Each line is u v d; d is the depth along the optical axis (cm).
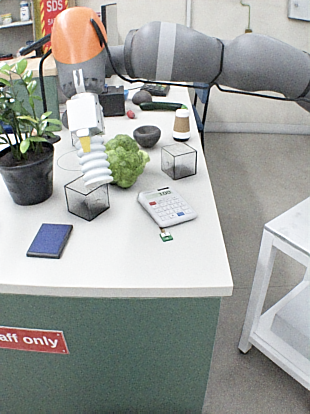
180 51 70.7
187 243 79.9
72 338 77.8
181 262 74.6
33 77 126.2
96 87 73.4
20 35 280.2
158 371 85.4
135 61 74.1
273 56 66.9
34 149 95.0
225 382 125.2
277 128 333.8
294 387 120.9
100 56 73.0
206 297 70.4
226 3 271.8
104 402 95.7
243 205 228.9
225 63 75.5
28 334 76.8
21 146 80.6
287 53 67.5
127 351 80.4
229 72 74.9
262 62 67.4
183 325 75.1
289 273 175.4
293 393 118.6
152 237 81.8
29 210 90.9
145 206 90.0
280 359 117.9
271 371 128.1
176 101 170.4
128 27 283.0
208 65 76.9
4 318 74.5
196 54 72.4
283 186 249.9
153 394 92.4
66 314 73.1
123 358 82.0
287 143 316.5
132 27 283.1
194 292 69.5
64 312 72.7
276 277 173.3
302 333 114.3
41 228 82.4
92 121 71.1
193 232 83.3
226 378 126.7
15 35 279.8
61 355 81.8
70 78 71.0
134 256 76.2
